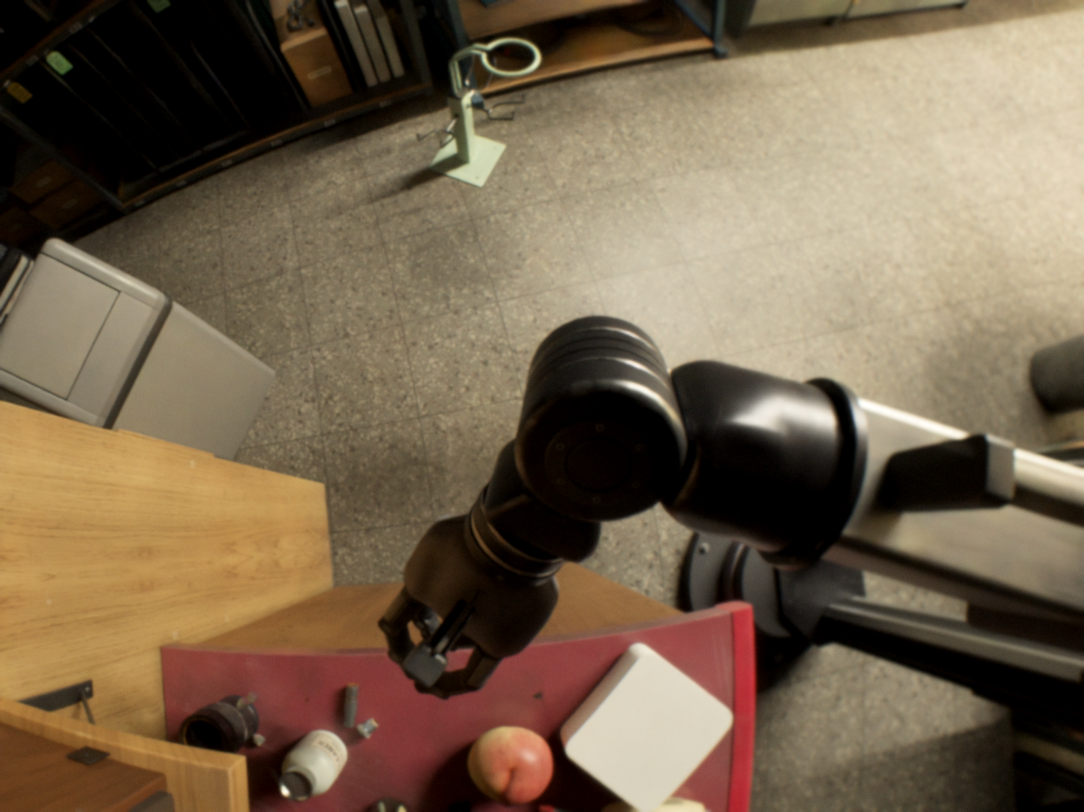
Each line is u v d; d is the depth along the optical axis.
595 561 1.002
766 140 0.860
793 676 0.642
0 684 0.398
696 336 0.957
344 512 1.368
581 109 1.205
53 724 0.327
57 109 2.081
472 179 1.360
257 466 1.537
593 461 0.150
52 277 0.951
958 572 0.059
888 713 0.455
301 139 1.736
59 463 0.537
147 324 1.025
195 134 1.893
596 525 0.169
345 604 0.954
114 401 1.045
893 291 0.617
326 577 1.293
